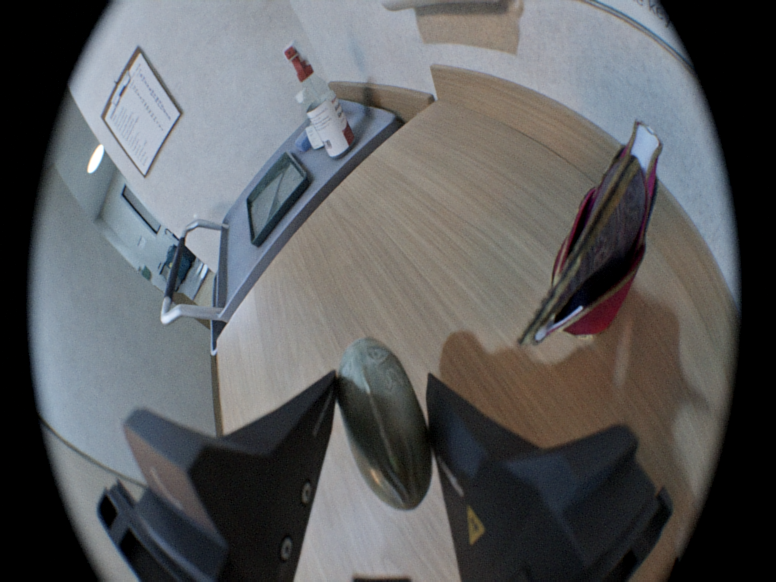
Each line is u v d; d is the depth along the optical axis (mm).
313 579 126
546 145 192
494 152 221
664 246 88
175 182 509
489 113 243
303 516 59
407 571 112
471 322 166
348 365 96
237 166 641
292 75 586
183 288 3258
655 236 97
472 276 179
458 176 227
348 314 215
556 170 180
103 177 1223
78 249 439
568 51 104
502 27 148
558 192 171
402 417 82
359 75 486
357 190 286
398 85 393
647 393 78
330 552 134
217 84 451
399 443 77
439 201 224
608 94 91
